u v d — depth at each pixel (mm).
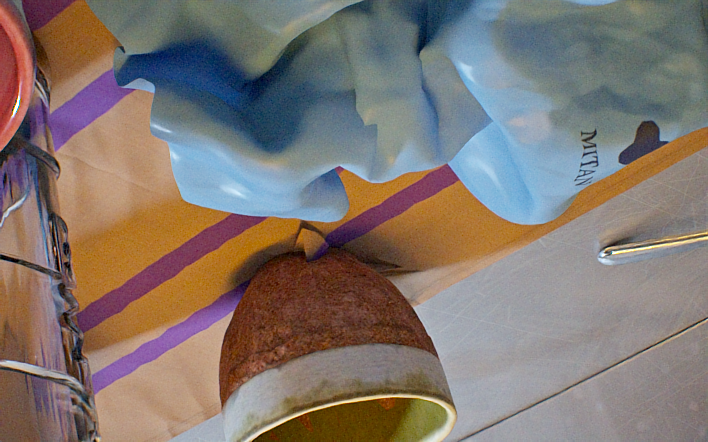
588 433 682
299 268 480
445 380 474
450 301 569
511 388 680
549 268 563
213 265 492
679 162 507
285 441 513
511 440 710
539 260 554
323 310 459
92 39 363
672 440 650
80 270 473
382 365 449
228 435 465
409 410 510
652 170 506
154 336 532
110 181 427
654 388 666
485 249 532
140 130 407
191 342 545
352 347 450
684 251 554
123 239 461
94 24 358
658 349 671
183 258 483
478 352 626
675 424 652
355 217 485
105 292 491
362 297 468
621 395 677
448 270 540
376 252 512
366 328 457
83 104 388
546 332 625
